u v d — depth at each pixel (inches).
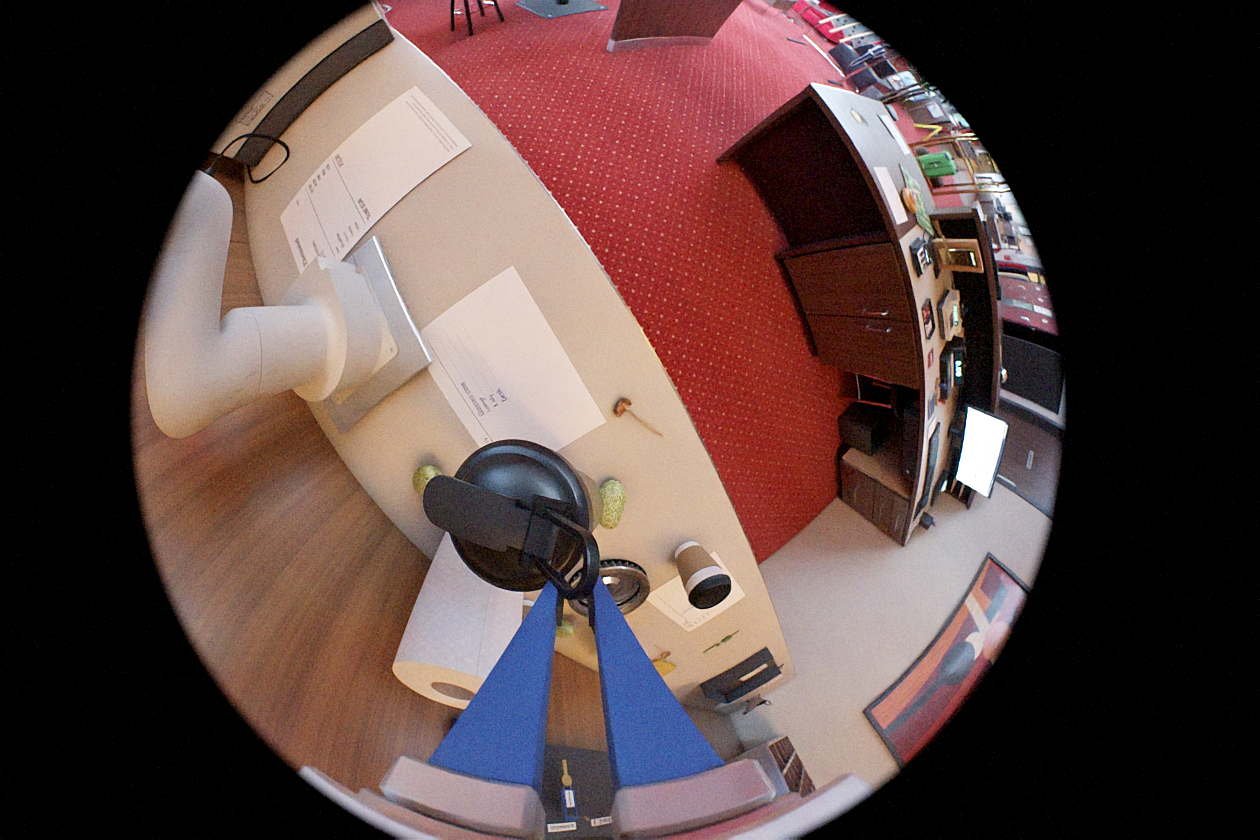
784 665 30.59
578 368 13.22
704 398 53.04
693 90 34.23
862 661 27.49
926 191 16.60
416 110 7.77
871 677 22.50
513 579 5.72
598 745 12.15
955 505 32.17
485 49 24.63
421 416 12.75
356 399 11.53
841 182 23.79
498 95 31.11
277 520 6.60
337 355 8.28
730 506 16.66
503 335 12.36
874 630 31.20
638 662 2.24
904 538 39.38
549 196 10.87
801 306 50.41
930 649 14.81
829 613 43.69
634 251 44.39
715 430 55.18
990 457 17.98
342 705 3.75
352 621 7.41
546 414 13.57
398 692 6.55
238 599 2.69
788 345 52.64
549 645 2.52
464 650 6.89
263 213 6.76
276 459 7.90
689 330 49.24
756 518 63.86
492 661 7.14
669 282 46.53
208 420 2.56
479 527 5.27
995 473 16.30
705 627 20.57
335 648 5.63
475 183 10.12
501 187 10.40
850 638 34.45
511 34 23.43
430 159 9.16
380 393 11.69
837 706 22.67
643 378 13.74
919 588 28.71
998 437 15.36
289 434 9.30
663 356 49.89
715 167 40.85
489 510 5.35
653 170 40.30
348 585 8.53
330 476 11.09
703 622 20.16
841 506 64.74
